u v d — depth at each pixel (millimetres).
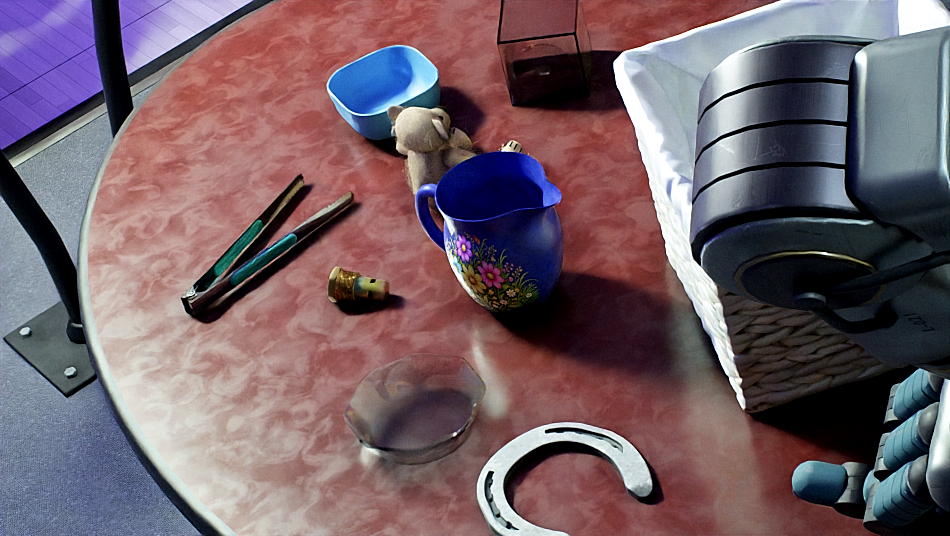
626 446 1727
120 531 2557
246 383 1892
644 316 1852
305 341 1919
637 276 1893
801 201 962
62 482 2643
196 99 2248
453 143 2060
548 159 2047
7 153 3204
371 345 1896
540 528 1679
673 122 1760
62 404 2754
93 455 2668
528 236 1820
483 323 1888
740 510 1662
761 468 1691
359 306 1940
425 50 2229
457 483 1746
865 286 982
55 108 3272
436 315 1909
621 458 1718
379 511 1741
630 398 1780
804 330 1678
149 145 2201
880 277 977
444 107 1981
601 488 1710
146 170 2169
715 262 1006
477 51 2208
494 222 1799
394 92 2172
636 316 1854
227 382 1899
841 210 961
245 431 1846
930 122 947
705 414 1748
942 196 937
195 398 1891
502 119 2110
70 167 3154
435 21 2266
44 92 3312
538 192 1879
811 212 965
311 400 1858
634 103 1737
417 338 1891
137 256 2064
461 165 1869
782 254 979
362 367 1877
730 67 1011
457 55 2210
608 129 2063
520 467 1746
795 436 1709
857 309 1068
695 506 1675
